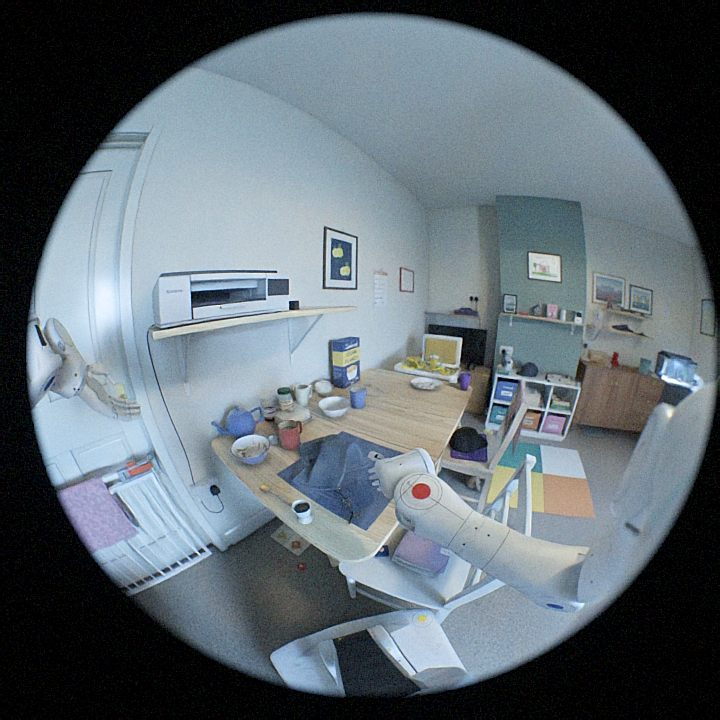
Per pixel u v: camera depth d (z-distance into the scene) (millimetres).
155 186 391
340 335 1488
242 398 932
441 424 963
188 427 697
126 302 431
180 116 299
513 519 1002
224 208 677
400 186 1870
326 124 933
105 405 202
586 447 1476
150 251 474
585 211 1413
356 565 536
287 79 470
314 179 1031
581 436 1666
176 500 651
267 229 890
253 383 979
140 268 458
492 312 2439
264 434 853
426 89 593
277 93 561
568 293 1668
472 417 2390
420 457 372
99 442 375
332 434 863
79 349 317
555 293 1752
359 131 1039
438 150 1221
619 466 1055
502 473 1449
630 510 52
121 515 332
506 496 529
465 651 281
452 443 1254
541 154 893
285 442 751
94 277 331
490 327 2491
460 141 1050
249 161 679
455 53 289
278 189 867
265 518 1032
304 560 827
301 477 628
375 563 546
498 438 1253
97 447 361
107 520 263
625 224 1155
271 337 1040
